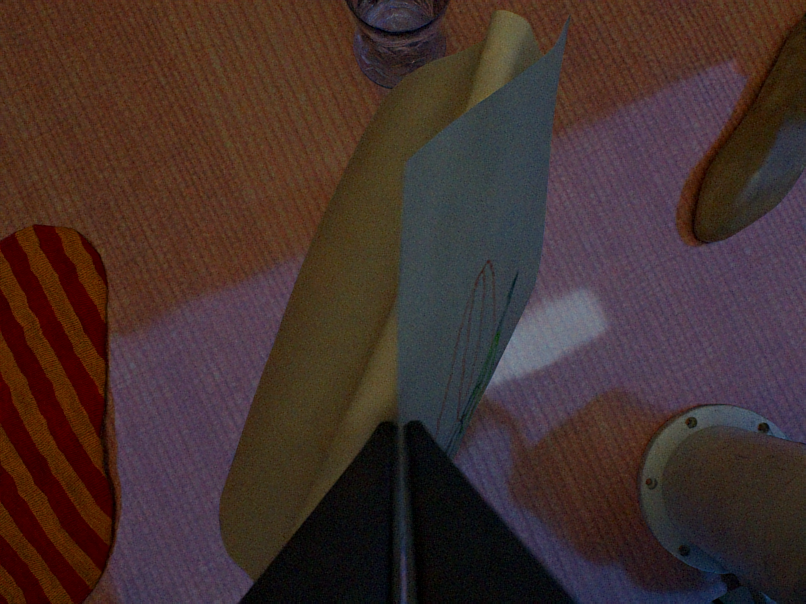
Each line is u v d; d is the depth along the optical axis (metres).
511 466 0.508
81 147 0.516
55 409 0.491
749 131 0.488
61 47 0.520
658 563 0.506
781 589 0.344
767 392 0.514
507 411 0.510
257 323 0.511
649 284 0.518
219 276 0.512
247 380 0.508
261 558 0.232
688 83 0.527
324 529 0.116
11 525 0.483
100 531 0.489
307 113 0.521
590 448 0.510
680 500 0.463
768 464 0.386
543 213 0.338
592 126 0.524
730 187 0.480
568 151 0.523
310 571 0.103
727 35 0.530
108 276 0.511
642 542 0.506
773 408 0.514
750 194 0.474
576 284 0.517
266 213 0.516
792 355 0.516
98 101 0.518
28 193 0.513
